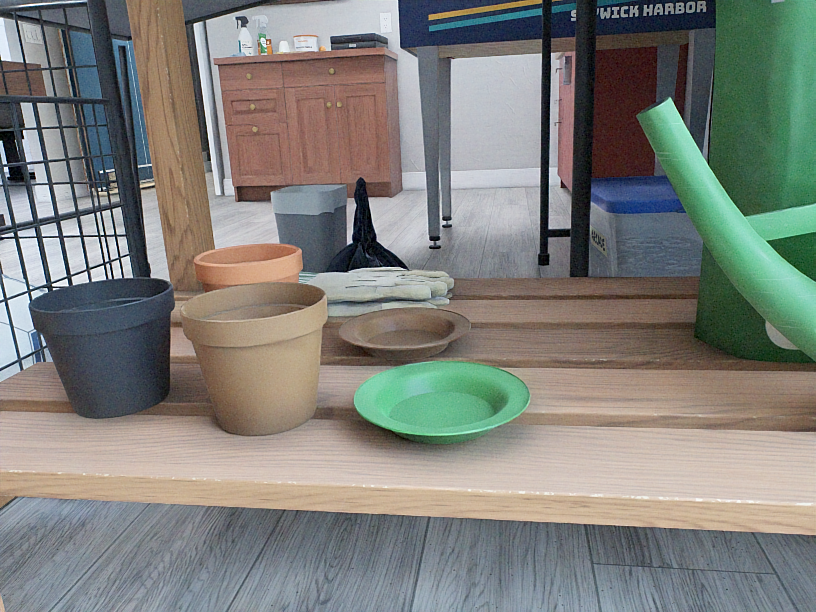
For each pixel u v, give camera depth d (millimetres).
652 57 2671
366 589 659
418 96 4154
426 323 639
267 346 417
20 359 686
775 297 381
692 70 2047
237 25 4045
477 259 2148
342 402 492
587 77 874
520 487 369
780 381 493
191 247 833
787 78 475
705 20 1998
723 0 508
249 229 2995
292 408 445
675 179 374
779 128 485
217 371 427
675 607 616
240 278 571
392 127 3961
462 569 681
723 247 379
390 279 757
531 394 490
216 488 395
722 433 419
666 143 366
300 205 1772
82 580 692
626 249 1609
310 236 1800
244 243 2642
